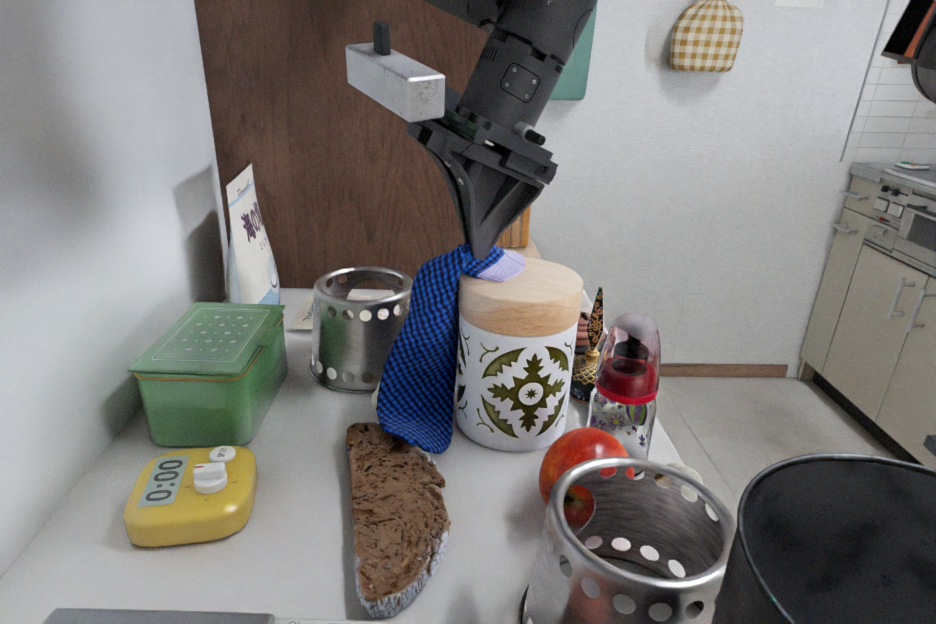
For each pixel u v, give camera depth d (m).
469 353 0.502
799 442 2.080
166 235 0.613
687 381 2.419
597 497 0.388
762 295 2.328
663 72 1.982
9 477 0.394
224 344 0.517
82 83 0.468
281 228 0.788
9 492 0.395
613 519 0.399
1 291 0.384
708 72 1.989
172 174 0.625
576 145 2.063
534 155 0.436
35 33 0.415
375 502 0.440
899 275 1.925
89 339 0.480
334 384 0.597
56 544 0.414
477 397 0.509
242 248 0.659
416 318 0.512
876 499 0.207
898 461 0.201
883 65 2.007
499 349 0.481
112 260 0.512
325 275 0.621
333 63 0.711
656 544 0.396
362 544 0.404
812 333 2.348
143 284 0.566
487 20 0.437
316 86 0.720
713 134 2.071
